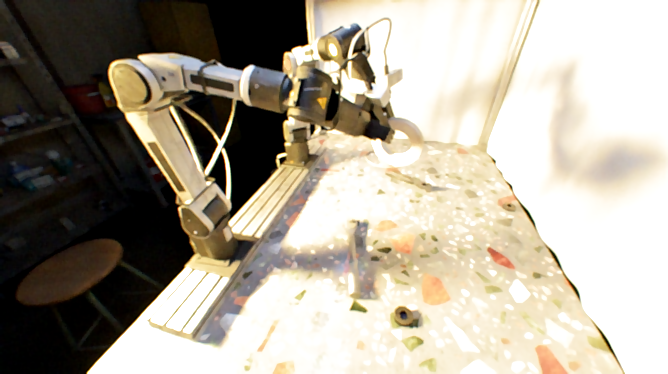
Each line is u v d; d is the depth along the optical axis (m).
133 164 2.520
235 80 0.333
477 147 1.195
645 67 0.445
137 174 2.481
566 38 0.678
